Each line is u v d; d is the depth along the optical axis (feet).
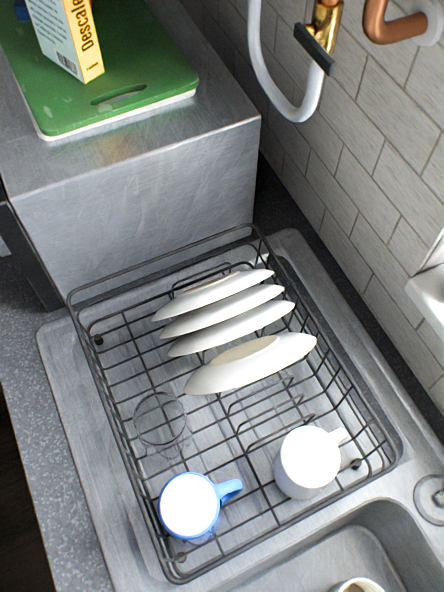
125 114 2.285
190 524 1.986
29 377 2.681
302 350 2.150
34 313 2.869
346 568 2.745
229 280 2.338
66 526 2.327
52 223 2.269
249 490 2.420
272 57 2.884
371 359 2.743
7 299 2.912
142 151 2.201
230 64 3.470
